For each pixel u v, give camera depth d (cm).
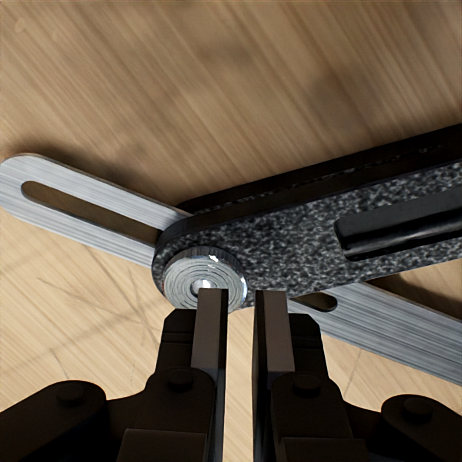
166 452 11.8
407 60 19.7
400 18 19.1
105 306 25.5
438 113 20.5
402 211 20.9
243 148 21.6
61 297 25.4
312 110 20.7
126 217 23.3
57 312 25.9
